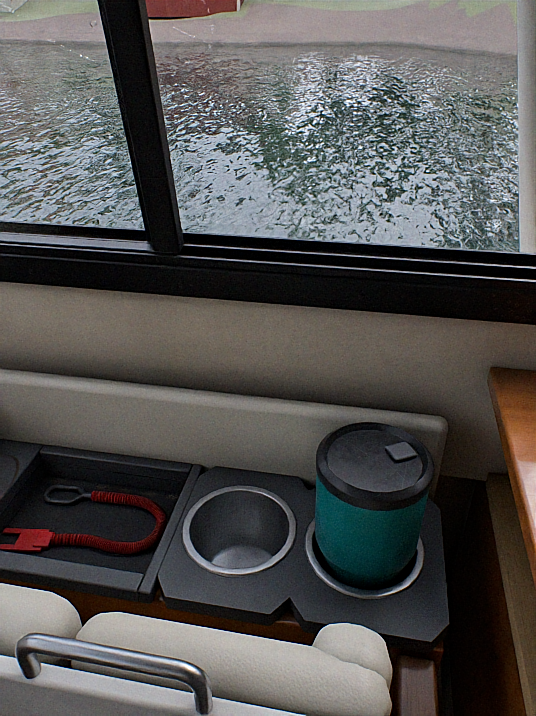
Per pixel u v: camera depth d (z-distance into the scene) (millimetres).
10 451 544
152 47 354
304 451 497
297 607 403
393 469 392
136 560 473
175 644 329
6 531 495
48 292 500
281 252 439
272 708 310
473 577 529
